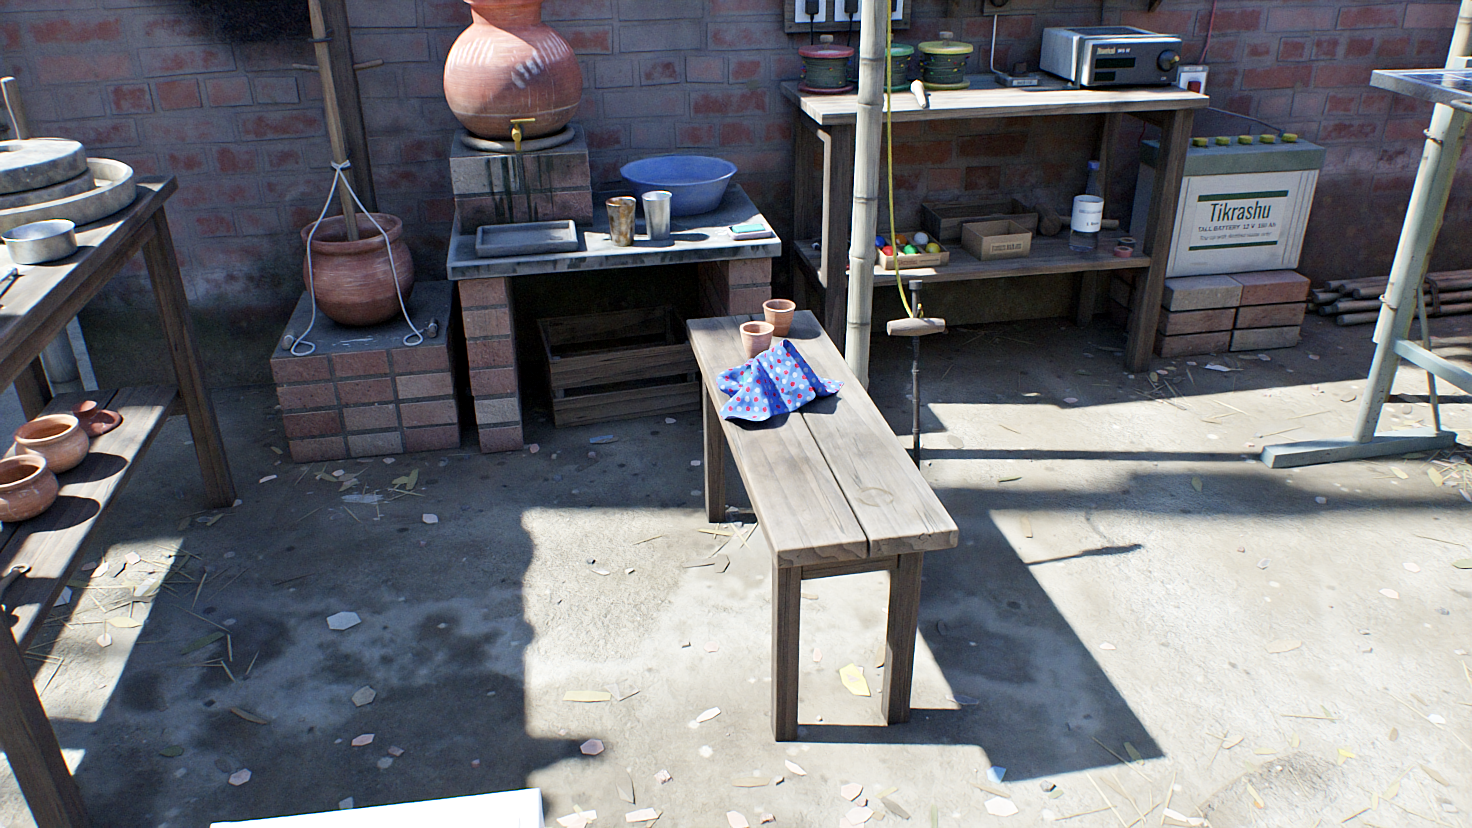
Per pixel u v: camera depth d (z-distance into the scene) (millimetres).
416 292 2948
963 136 3182
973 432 2820
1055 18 3073
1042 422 2865
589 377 2820
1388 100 3390
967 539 2376
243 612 2163
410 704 1922
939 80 2864
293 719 1888
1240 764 1768
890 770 1771
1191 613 2130
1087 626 2099
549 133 2658
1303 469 2628
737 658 2028
